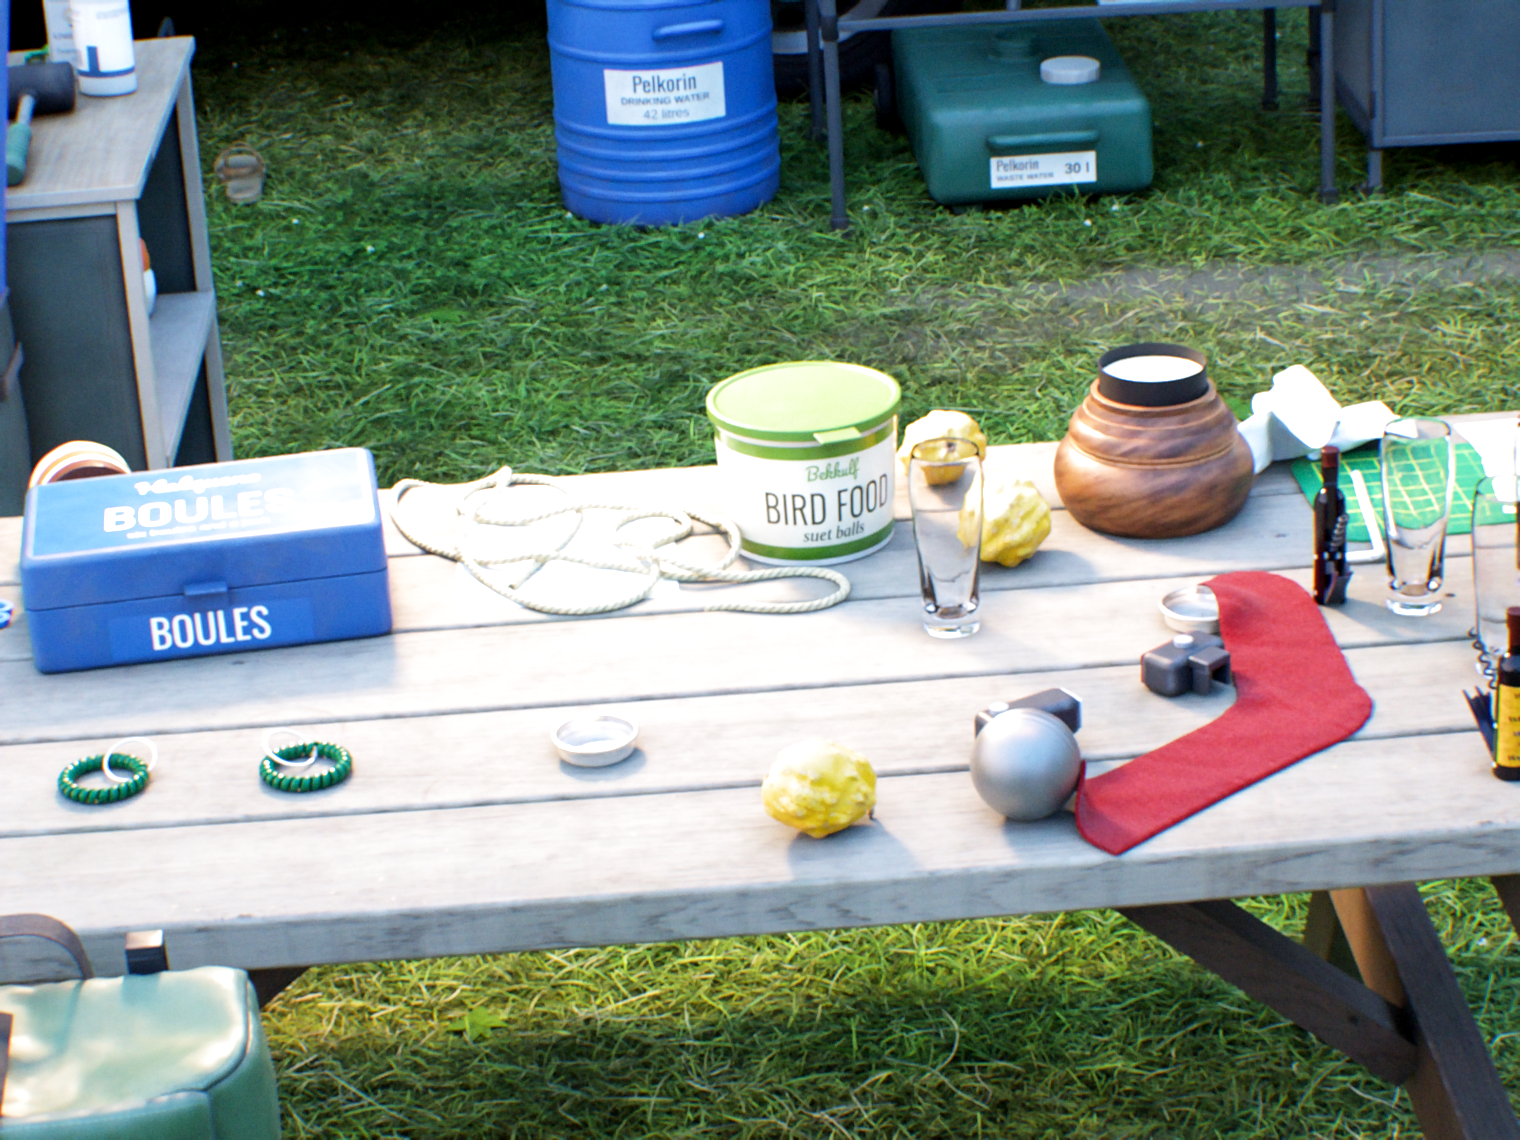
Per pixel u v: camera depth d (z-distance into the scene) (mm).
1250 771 2389
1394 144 5766
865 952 3688
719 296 5569
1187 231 5734
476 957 3727
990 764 2319
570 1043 3542
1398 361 5147
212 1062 1996
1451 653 2543
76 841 2401
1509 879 2398
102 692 2615
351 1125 3438
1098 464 2755
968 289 5531
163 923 2291
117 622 2635
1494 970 3563
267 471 2744
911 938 3681
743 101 5840
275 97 6736
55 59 4184
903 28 6245
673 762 2460
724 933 2309
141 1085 1985
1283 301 5406
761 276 5643
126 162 3855
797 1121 3400
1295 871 2311
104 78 4094
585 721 2502
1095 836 2317
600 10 5742
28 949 2292
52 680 2639
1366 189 5826
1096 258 5601
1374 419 2933
